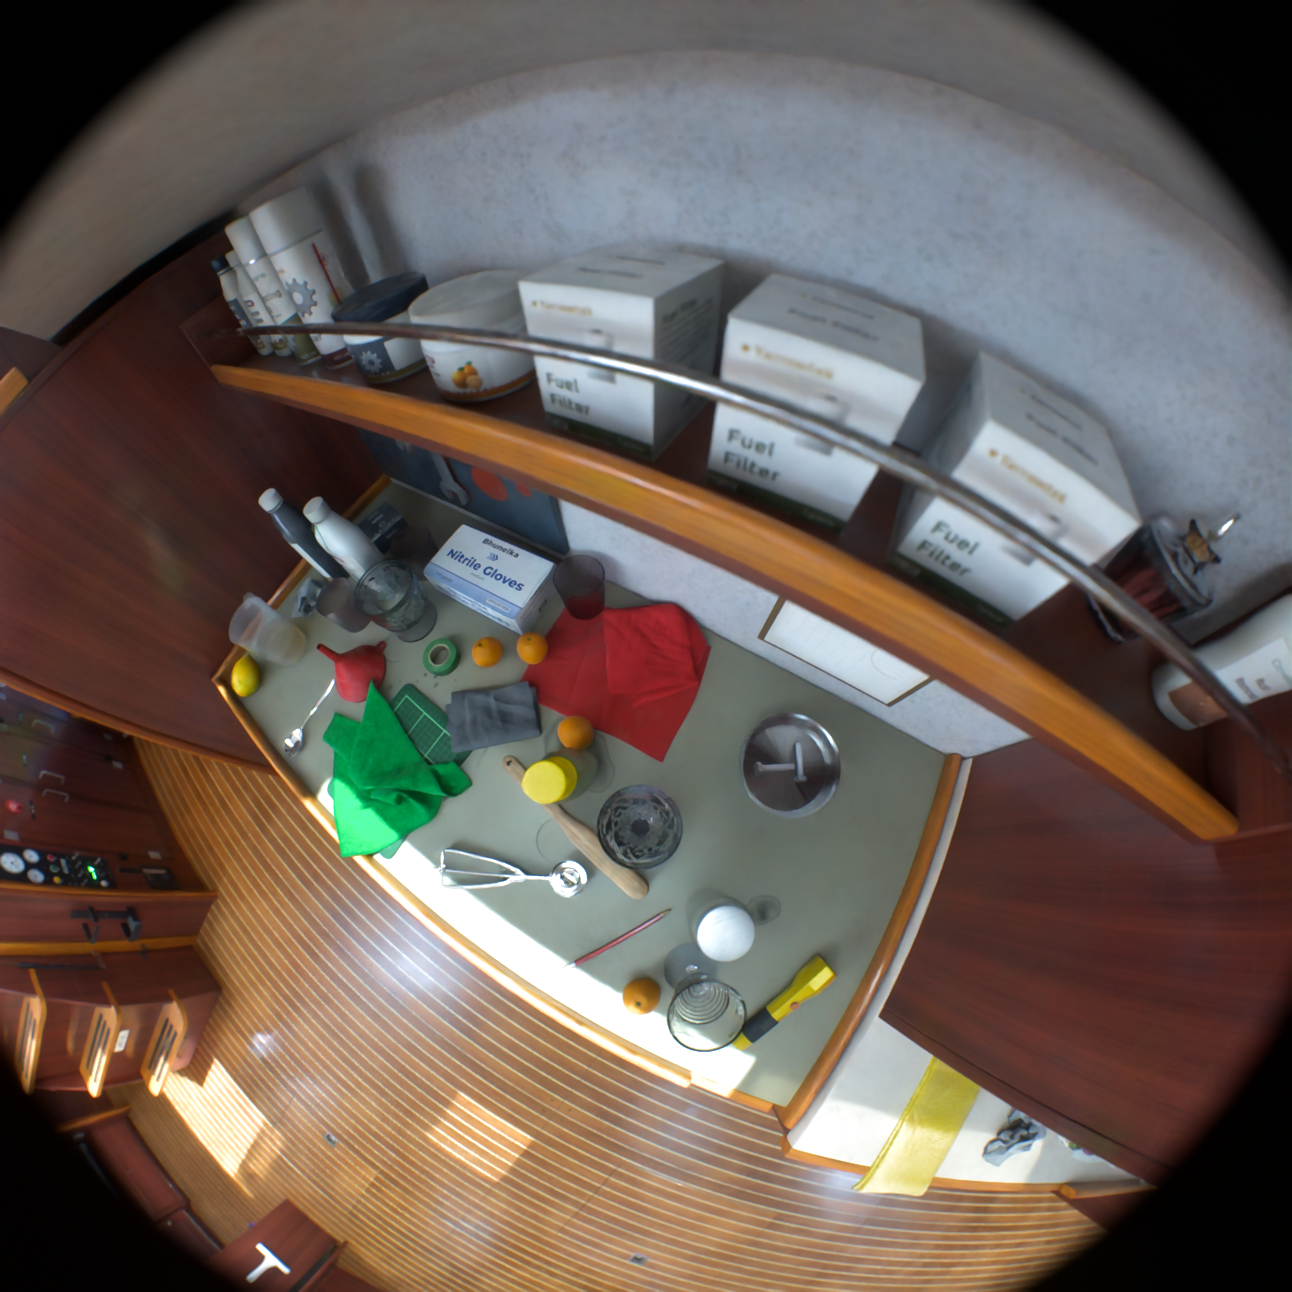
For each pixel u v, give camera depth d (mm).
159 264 347
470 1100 899
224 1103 706
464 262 299
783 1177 732
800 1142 309
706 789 571
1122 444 149
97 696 403
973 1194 525
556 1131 858
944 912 403
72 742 974
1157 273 69
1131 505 104
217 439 476
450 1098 896
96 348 224
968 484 147
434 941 1157
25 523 222
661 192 190
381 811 554
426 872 523
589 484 227
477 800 570
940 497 127
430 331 185
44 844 543
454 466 630
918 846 515
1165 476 138
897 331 148
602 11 52
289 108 64
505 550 677
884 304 190
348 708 632
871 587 177
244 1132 658
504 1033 1024
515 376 278
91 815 842
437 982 1093
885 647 202
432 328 184
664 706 624
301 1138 713
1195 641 179
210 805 1321
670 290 161
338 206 263
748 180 162
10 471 177
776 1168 755
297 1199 540
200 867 1194
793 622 523
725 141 145
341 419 317
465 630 689
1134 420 134
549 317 189
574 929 492
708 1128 856
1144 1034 94
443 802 568
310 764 589
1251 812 89
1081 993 166
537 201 223
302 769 585
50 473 237
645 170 179
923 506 178
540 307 186
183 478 449
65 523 284
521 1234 621
